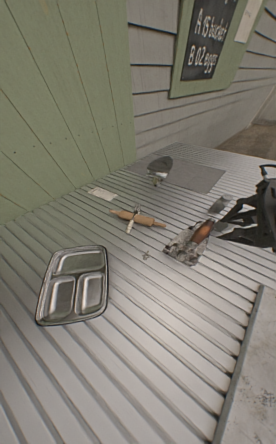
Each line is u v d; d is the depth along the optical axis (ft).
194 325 0.953
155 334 0.920
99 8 1.303
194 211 1.726
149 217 1.512
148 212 1.718
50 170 1.941
